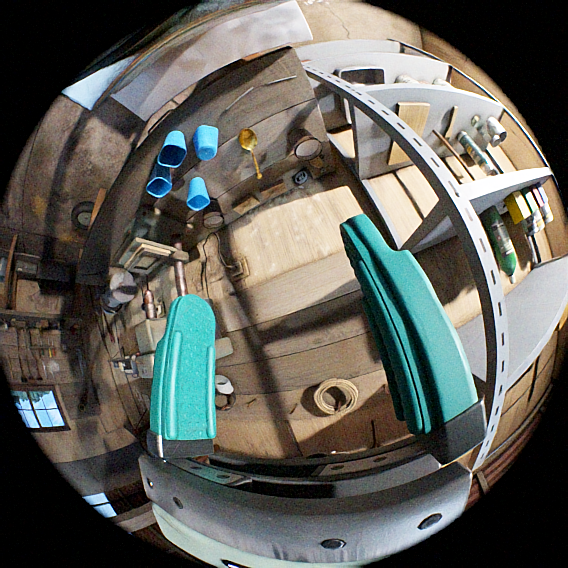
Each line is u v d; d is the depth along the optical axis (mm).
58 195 485
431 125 292
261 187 651
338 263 607
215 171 498
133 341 1150
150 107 181
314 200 678
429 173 192
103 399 1150
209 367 80
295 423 621
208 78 483
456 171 437
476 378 173
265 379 668
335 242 636
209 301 714
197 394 68
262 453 658
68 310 1121
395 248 538
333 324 596
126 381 1254
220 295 805
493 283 135
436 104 198
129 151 697
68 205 647
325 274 621
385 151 444
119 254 657
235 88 242
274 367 659
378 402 502
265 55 165
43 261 663
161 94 165
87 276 642
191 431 53
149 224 557
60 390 604
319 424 586
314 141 401
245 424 706
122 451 920
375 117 230
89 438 611
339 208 638
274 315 678
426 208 507
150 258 528
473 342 281
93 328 1435
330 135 657
